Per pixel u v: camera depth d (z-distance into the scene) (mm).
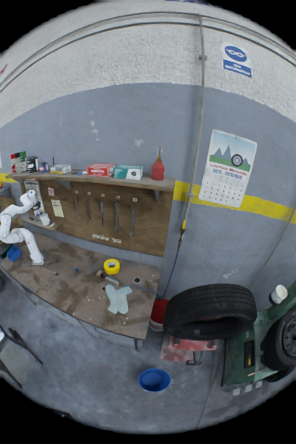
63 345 1070
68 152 972
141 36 451
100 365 968
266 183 786
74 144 934
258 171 768
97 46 510
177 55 519
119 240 1236
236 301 590
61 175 879
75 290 991
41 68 585
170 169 901
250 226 955
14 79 597
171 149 841
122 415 354
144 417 350
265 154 703
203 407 417
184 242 1138
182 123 752
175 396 648
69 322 1372
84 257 1311
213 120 701
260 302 1370
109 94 726
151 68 600
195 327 957
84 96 745
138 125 806
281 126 573
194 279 1322
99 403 475
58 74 643
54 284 992
